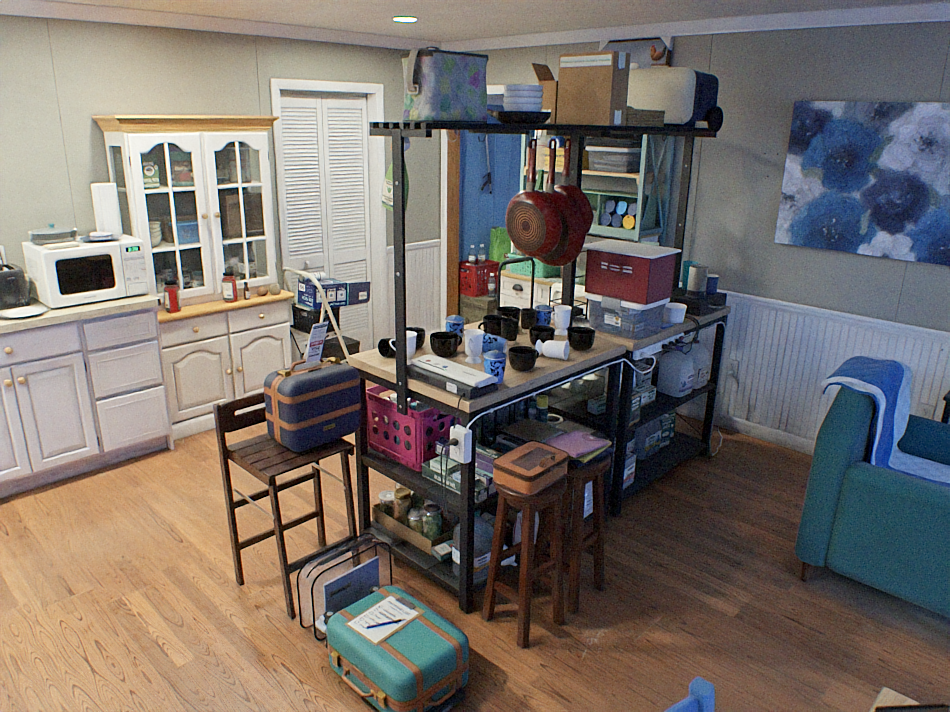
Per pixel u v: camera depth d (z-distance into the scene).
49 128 3.708
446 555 2.871
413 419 2.830
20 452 3.431
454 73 2.455
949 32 3.192
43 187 3.757
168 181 3.914
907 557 2.584
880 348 3.717
